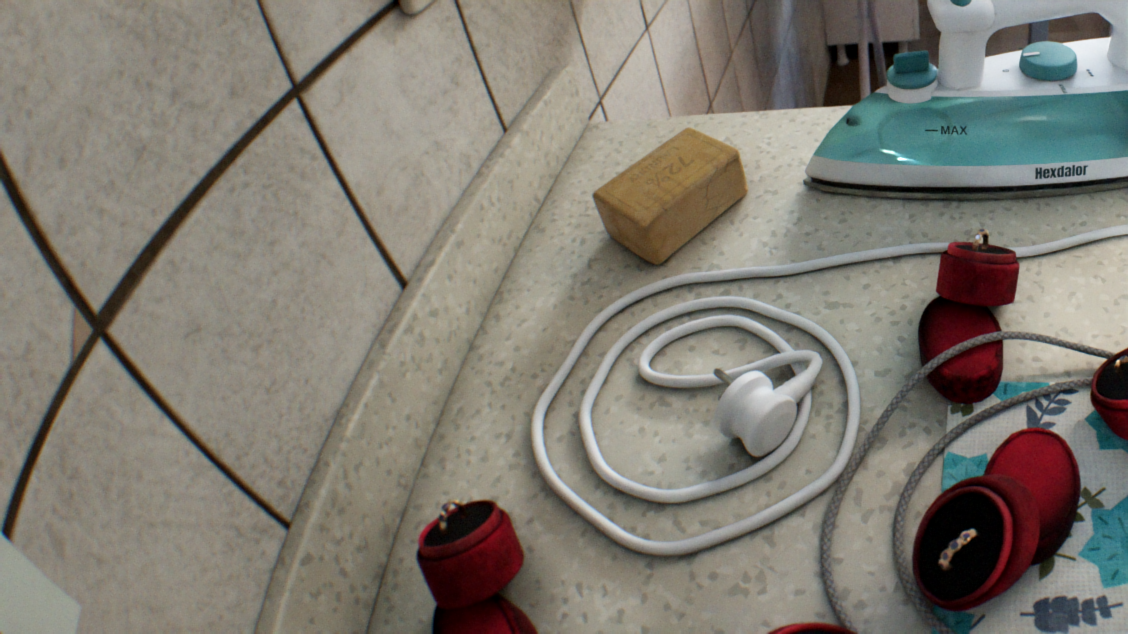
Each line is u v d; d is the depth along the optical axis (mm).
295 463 190
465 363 326
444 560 192
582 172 479
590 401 317
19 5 60
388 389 254
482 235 362
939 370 335
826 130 539
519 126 424
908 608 256
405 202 306
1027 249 433
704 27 936
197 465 131
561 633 220
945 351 338
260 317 186
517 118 432
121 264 112
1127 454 322
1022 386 354
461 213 347
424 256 315
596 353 348
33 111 70
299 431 197
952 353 337
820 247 433
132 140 121
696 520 277
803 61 1817
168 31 139
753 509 286
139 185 124
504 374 325
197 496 126
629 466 295
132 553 82
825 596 257
